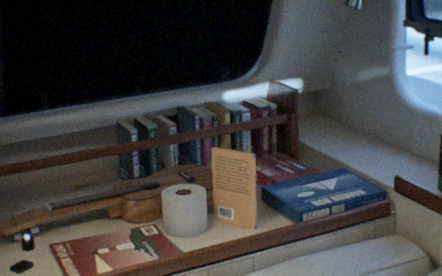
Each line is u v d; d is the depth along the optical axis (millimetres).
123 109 2210
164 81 2288
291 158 2243
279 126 2390
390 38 2214
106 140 2309
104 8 2038
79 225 1940
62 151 2252
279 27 2298
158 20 2144
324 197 1941
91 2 2008
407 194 1915
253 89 2393
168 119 2223
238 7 2242
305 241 1850
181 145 2304
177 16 2164
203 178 2043
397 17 2187
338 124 2494
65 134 2243
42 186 2208
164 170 2111
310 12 2299
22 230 1918
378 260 1783
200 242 1827
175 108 2290
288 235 1820
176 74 2292
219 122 2254
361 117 2409
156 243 1804
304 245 1852
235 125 2224
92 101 2211
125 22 2098
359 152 2226
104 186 2195
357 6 2182
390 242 1864
